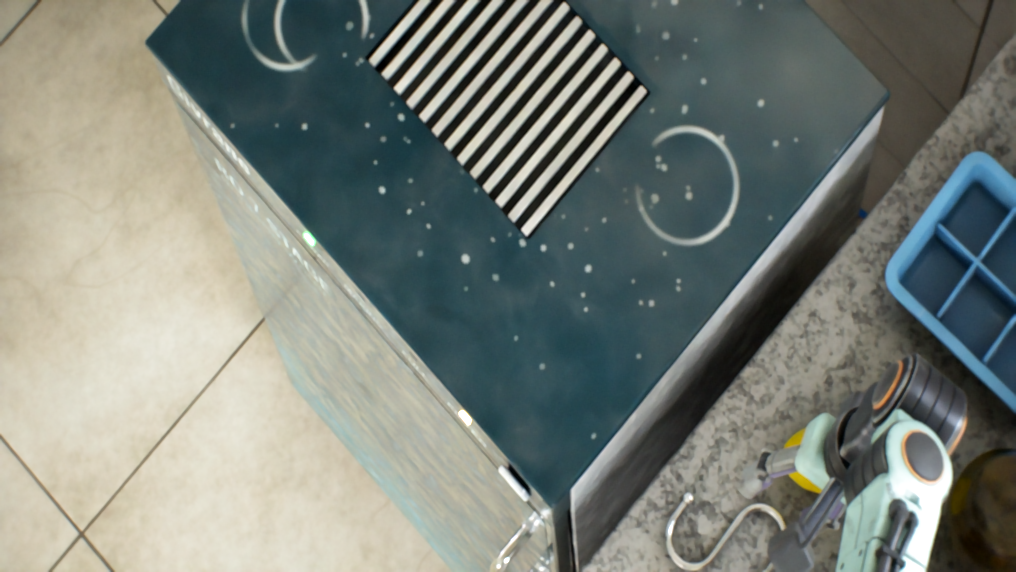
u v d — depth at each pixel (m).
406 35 2.046
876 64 2.586
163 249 2.947
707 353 2.060
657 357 1.944
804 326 2.029
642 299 1.954
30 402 2.916
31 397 2.917
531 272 1.963
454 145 1.989
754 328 2.165
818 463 1.798
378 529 2.867
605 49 1.999
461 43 2.005
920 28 2.435
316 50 2.008
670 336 1.947
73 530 2.883
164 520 2.880
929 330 2.024
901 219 2.044
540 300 1.958
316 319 2.304
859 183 2.137
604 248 1.964
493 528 2.280
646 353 1.945
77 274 2.945
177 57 2.012
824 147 1.973
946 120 2.060
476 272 1.965
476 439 2.009
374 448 2.611
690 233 1.964
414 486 2.551
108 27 3.007
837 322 2.028
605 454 1.977
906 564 1.632
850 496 1.681
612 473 2.052
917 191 2.048
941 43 2.419
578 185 1.976
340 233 1.976
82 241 2.953
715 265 1.958
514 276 1.963
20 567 2.876
